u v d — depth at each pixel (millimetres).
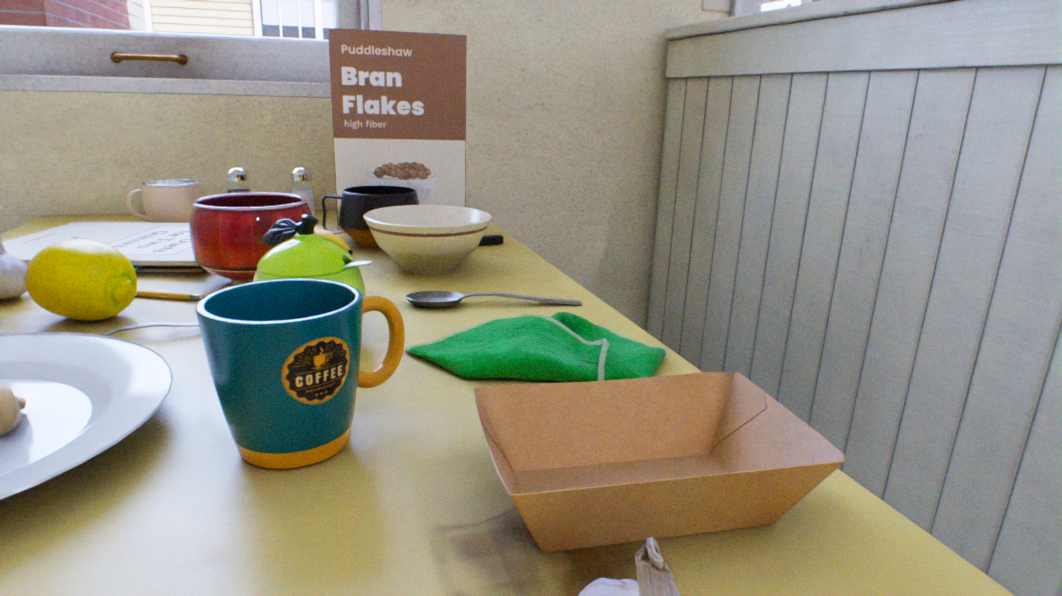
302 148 1144
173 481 345
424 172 994
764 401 368
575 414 385
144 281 704
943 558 305
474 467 370
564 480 359
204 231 643
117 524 308
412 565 290
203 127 1086
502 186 1276
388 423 417
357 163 969
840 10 837
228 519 316
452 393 463
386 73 940
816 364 947
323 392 348
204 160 1102
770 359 1046
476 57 1189
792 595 279
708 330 1213
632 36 1267
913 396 789
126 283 562
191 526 309
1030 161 638
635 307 1450
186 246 791
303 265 500
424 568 289
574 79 1257
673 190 1302
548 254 1348
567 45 1233
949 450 744
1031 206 640
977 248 698
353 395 374
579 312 653
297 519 318
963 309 719
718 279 1172
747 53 1040
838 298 898
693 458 387
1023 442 660
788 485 305
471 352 493
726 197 1133
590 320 630
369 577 282
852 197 863
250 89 1091
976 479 714
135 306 621
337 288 393
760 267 1057
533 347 496
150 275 727
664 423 393
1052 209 621
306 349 333
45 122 1014
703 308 1224
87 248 555
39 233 865
